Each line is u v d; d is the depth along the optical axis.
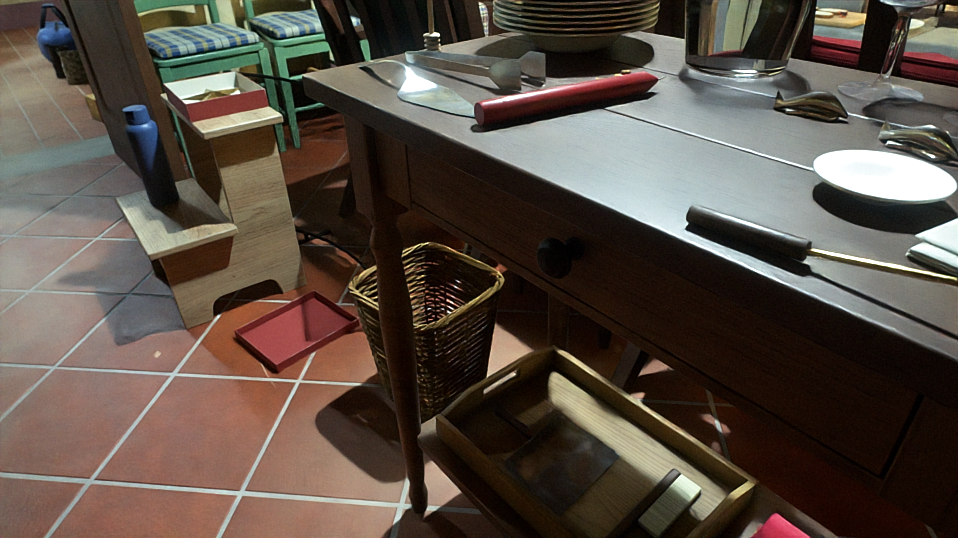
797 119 0.531
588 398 1.049
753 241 0.345
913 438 0.337
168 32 2.418
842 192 0.389
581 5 0.678
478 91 0.628
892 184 0.403
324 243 1.955
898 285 0.315
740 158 0.462
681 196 0.410
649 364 1.428
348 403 1.347
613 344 1.492
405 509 1.115
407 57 0.736
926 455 0.334
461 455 0.950
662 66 0.691
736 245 0.354
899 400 0.335
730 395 0.430
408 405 0.953
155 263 1.799
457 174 0.601
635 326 0.479
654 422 0.966
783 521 0.782
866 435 0.358
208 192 1.805
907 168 0.409
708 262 0.351
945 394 0.275
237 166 1.492
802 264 0.335
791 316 0.322
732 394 0.428
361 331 1.563
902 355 0.284
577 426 0.978
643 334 0.475
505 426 1.000
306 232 1.949
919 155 0.455
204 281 1.564
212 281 1.577
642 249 0.388
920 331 0.284
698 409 1.303
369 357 1.476
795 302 0.317
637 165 0.456
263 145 1.509
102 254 1.934
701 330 0.428
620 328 0.495
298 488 1.160
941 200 0.394
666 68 0.683
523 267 0.573
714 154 0.470
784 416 0.399
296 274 1.720
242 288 1.747
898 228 0.365
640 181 0.432
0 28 5.233
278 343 1.527
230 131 1.422
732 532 0.838
